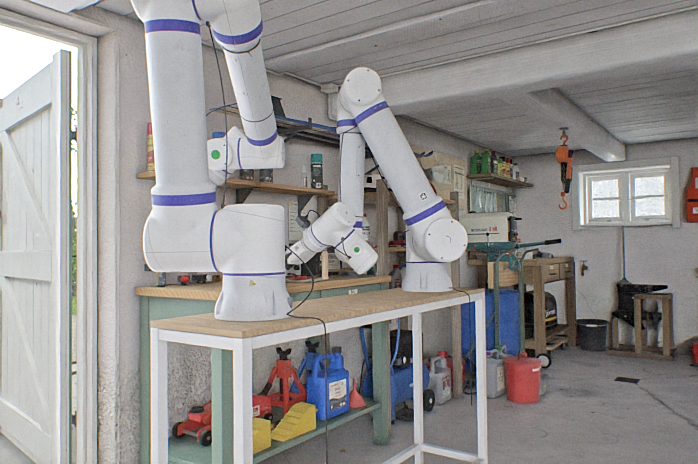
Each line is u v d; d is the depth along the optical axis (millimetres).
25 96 2624
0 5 1947
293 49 2603
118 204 2160
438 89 2850
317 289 2345
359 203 2109
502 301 4154
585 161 5447
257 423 2166
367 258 1953
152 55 1317
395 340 3158
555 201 5603
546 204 5657
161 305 2140
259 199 2795
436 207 1965
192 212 1363
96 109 2235
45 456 2364
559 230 5580
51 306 2400
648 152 5128
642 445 2727
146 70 2279
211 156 1735
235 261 1366
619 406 3381
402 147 1969
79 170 2269
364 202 3030
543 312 4544
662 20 2269
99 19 2117
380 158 1990
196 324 1293
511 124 4298
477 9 2135
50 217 2421
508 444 2762
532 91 2760
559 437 2853
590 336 5126
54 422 2285
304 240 2014
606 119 4165
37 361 2532
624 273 5039
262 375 2785
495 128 4435
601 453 2630
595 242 5380
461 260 4766
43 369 2470
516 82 2619
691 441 2774
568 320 5397
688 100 3630
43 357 2471
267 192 2840
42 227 2429
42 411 2404
